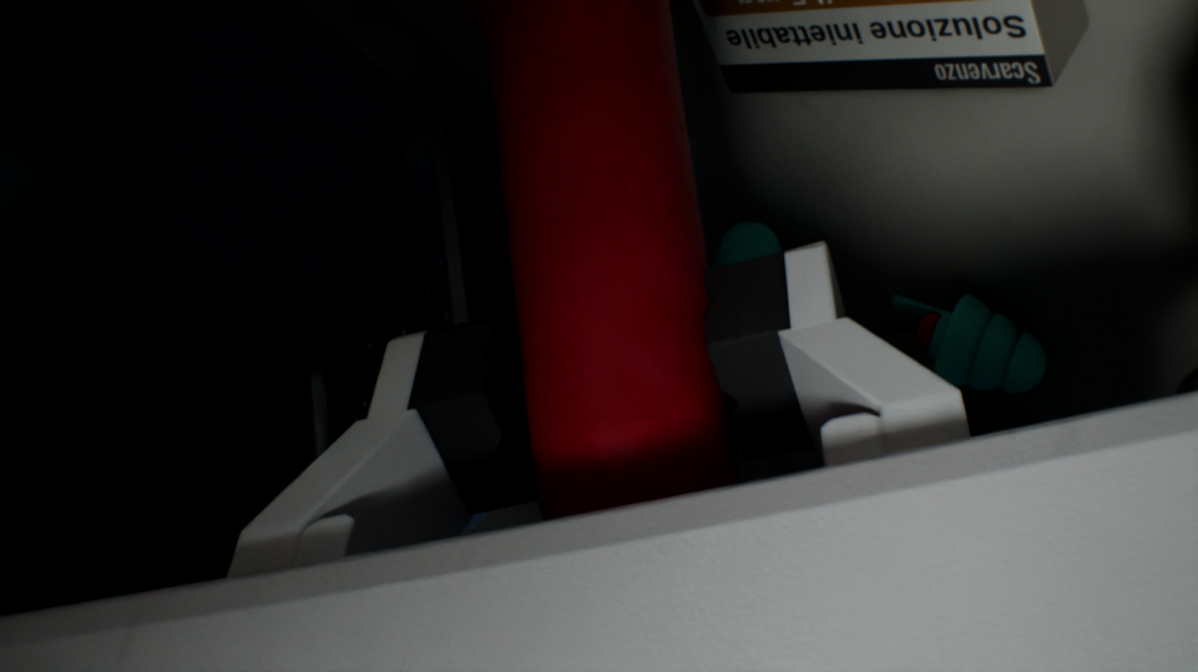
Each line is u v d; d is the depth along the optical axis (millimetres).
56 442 4510
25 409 4042
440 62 515
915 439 129
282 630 123
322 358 709
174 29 594
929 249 446
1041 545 105
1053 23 337
